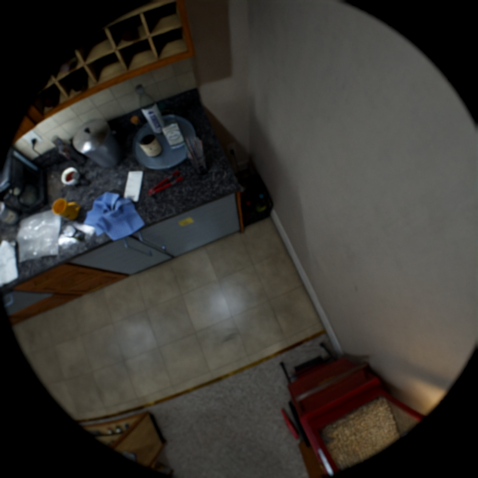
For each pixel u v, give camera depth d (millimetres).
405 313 721
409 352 765
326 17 503
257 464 1488
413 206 534
